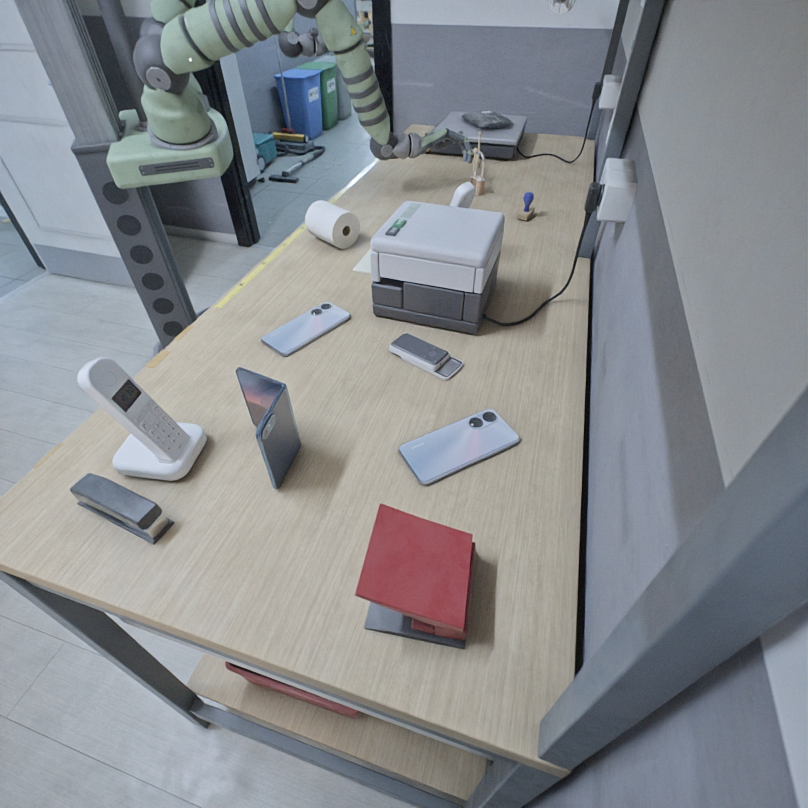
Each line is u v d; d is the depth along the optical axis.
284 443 0.619
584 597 0.539
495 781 0.572
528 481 0.632
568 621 0.499
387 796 1.076
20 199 2.522
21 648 1.312
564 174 1.505
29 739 1.159
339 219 1.078
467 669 0.467
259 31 1.026
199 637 0.491
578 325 0.895
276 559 0.553
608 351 0.701
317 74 4.649
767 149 0.303
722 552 0.172
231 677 1.099
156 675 0.924
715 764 0.222
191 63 1.066
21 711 1.202
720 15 0.475
